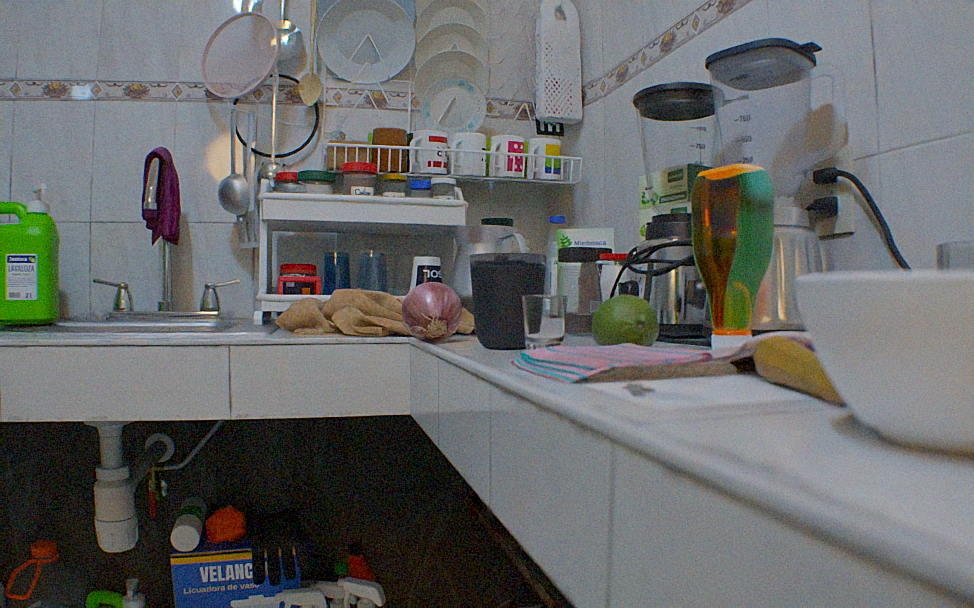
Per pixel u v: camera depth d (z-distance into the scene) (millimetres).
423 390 802
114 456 1096
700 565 222
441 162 1428
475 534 1704
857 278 215
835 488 184
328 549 1602
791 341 406
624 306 594
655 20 1254
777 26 904
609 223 1484
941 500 167
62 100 1409
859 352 223
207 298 1412
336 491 1605
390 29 1516
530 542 406
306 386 876
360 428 1619
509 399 451
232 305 1531
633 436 271
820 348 251
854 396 240
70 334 885
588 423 316
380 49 1551
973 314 186
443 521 1680
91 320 1371
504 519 463
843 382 243
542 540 384
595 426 308
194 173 1499
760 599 189
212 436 1523
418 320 790
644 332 586
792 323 718
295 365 872
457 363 603
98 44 1426
